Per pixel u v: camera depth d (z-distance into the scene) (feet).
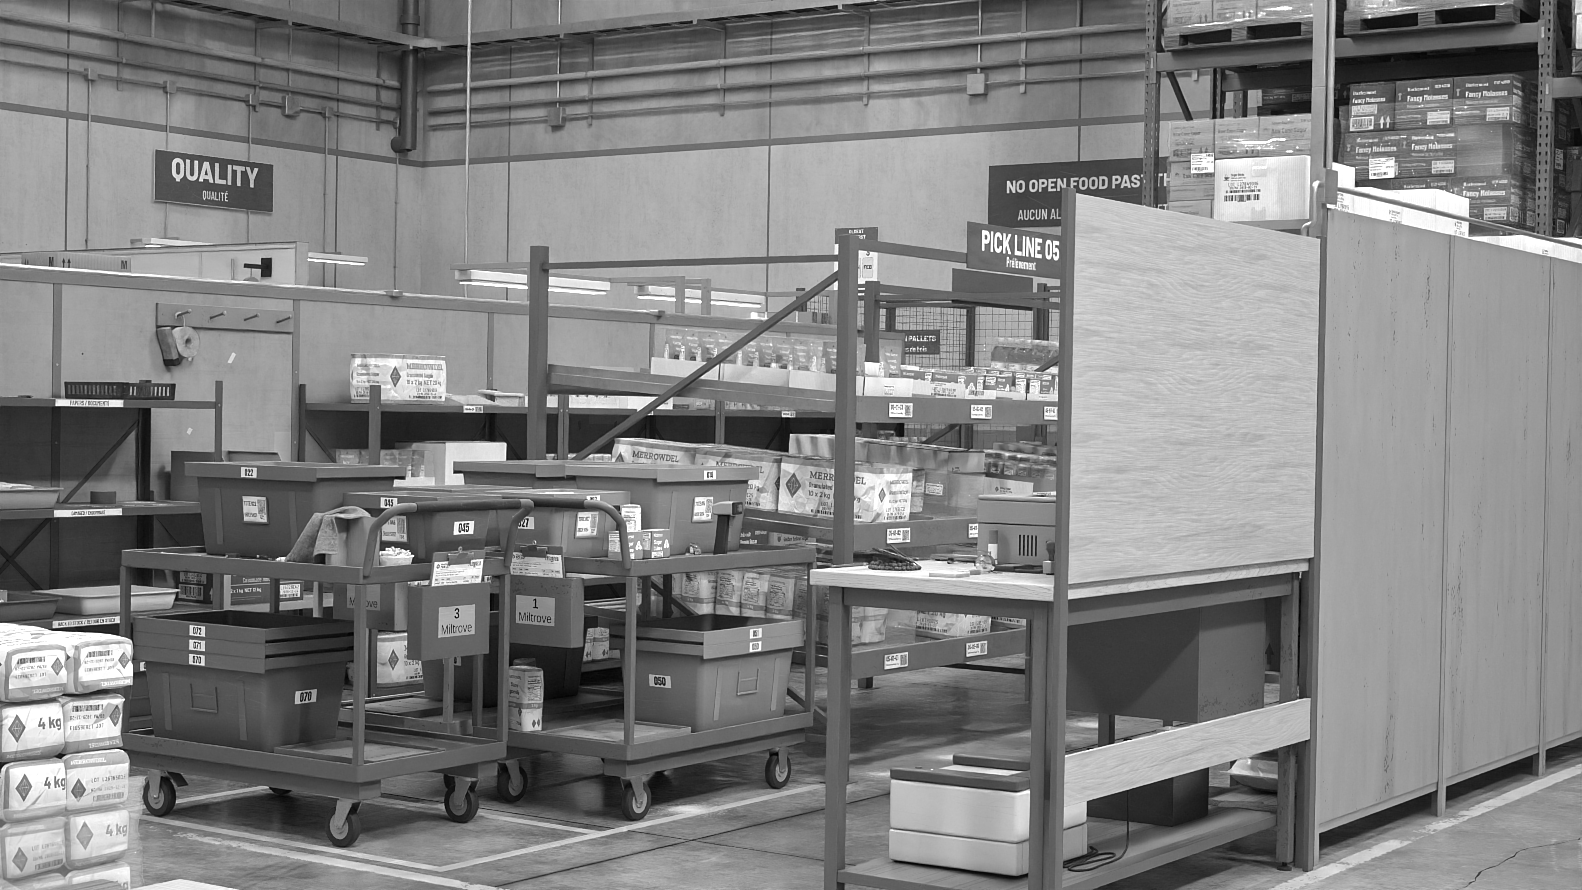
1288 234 21.255
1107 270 18.276
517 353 35.884
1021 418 30.017
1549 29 46.270
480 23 69.940
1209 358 19.896
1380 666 23.652
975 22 59.992
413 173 71.043
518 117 69.070
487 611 23.077
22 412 28.399
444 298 34.602
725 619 27.021
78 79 60.694
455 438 34.777
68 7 60.379
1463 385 25.569
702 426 39.869
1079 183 58.244
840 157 62.426
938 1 60.279
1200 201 47.191
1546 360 28.067
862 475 27.378
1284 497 21.323
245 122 65.442
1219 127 46.935
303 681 23.369
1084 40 58.172
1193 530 19.710
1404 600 24.187
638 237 66.446
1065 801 17.902
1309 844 21.996
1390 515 23.787
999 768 20.032
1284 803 22.013
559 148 68.149
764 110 63.872
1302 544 21.705
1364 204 24.334
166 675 23.735
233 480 24.155
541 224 68.561
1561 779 27.982
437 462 32.681
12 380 28.269
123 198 61.990
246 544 24.138
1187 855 20.435
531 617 24.036
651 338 38.622
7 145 58.939
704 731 24.740
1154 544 19.091
